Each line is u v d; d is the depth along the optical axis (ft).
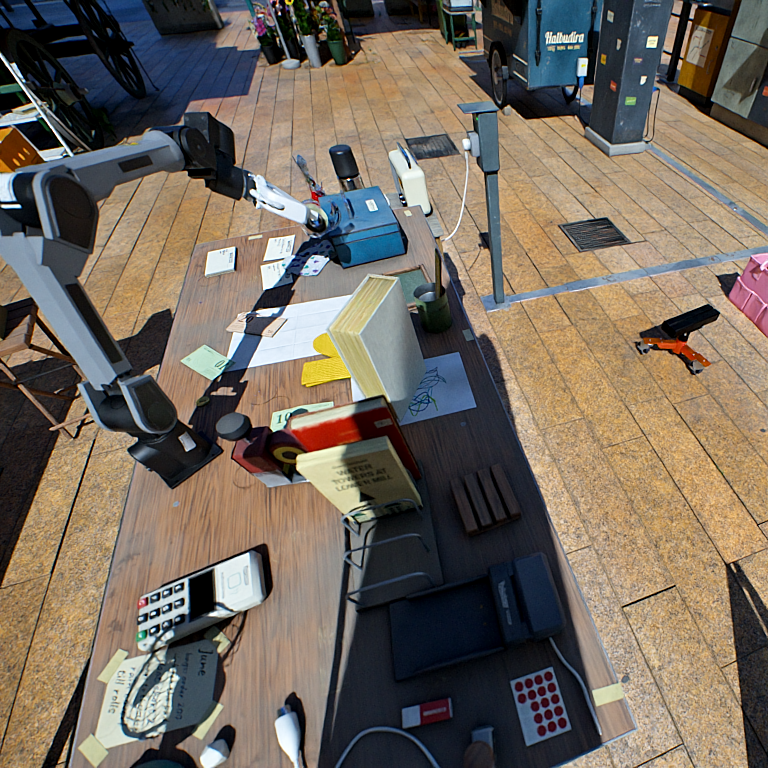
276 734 1.446
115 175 1.572
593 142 11.225
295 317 2.830
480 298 6.903
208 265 3.181
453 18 19.124
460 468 2.123
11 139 7.588
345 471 1.487
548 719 1.490
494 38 12.311
